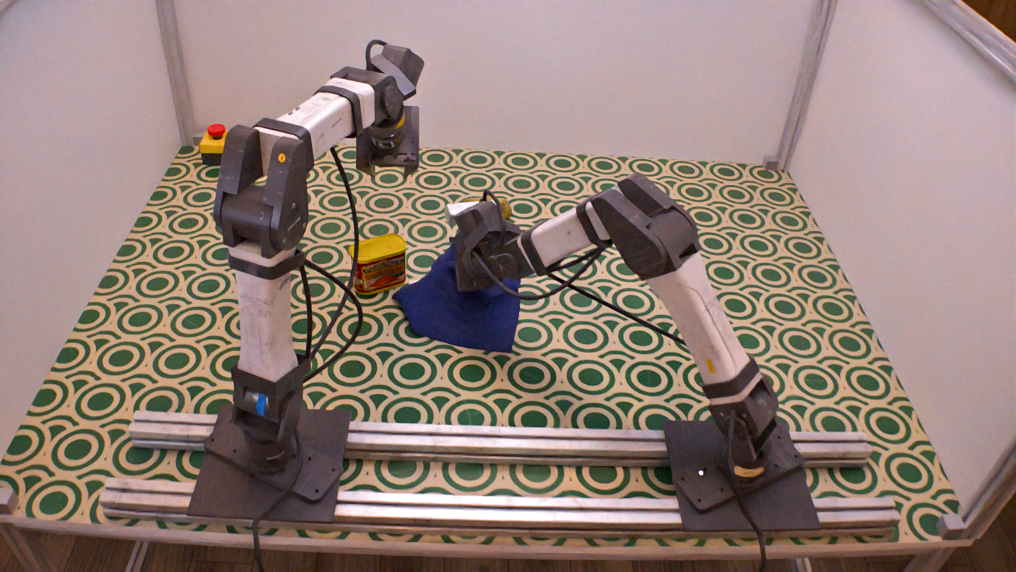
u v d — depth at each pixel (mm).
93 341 1312
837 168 1623
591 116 1831
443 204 1693
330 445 1117
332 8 1662
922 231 1289
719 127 1849
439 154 1856
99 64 1379
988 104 1105
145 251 1513
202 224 1592
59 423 1168
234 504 1029
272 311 940
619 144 1878
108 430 1166
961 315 1167
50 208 1236
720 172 1868
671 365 1349
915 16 1310
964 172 1168
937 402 1221
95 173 1393
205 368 1281
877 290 1439
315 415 1159
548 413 1250
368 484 1125
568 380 1309
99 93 1388
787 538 1085
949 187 1210
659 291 1024
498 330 1391
